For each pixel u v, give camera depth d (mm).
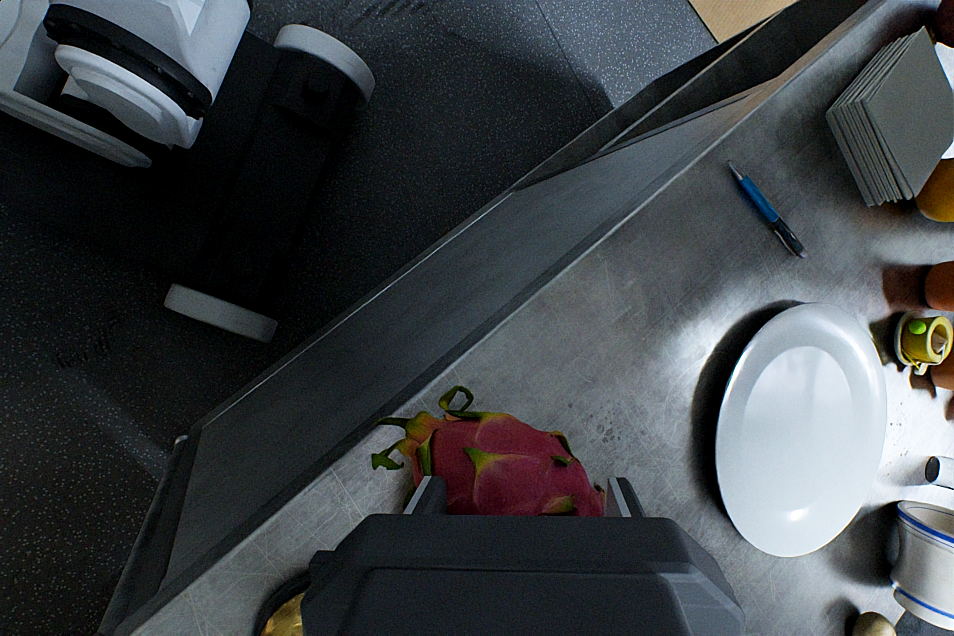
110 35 487
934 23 630
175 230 970
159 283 1113
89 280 1064
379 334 723
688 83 983
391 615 129
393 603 133
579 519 162
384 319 794
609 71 1521
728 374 547
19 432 1037
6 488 1036
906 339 644
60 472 1068
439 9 1310
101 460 1094
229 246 970
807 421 595
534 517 164
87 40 498
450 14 1322
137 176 941
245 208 994
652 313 501
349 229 1261
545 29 1430
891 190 585
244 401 921
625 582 138
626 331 491
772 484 579
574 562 143
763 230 553
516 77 1406
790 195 566
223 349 1171
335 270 1255
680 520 535
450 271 807
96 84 516
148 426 1123
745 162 536
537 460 238
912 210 654
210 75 554
